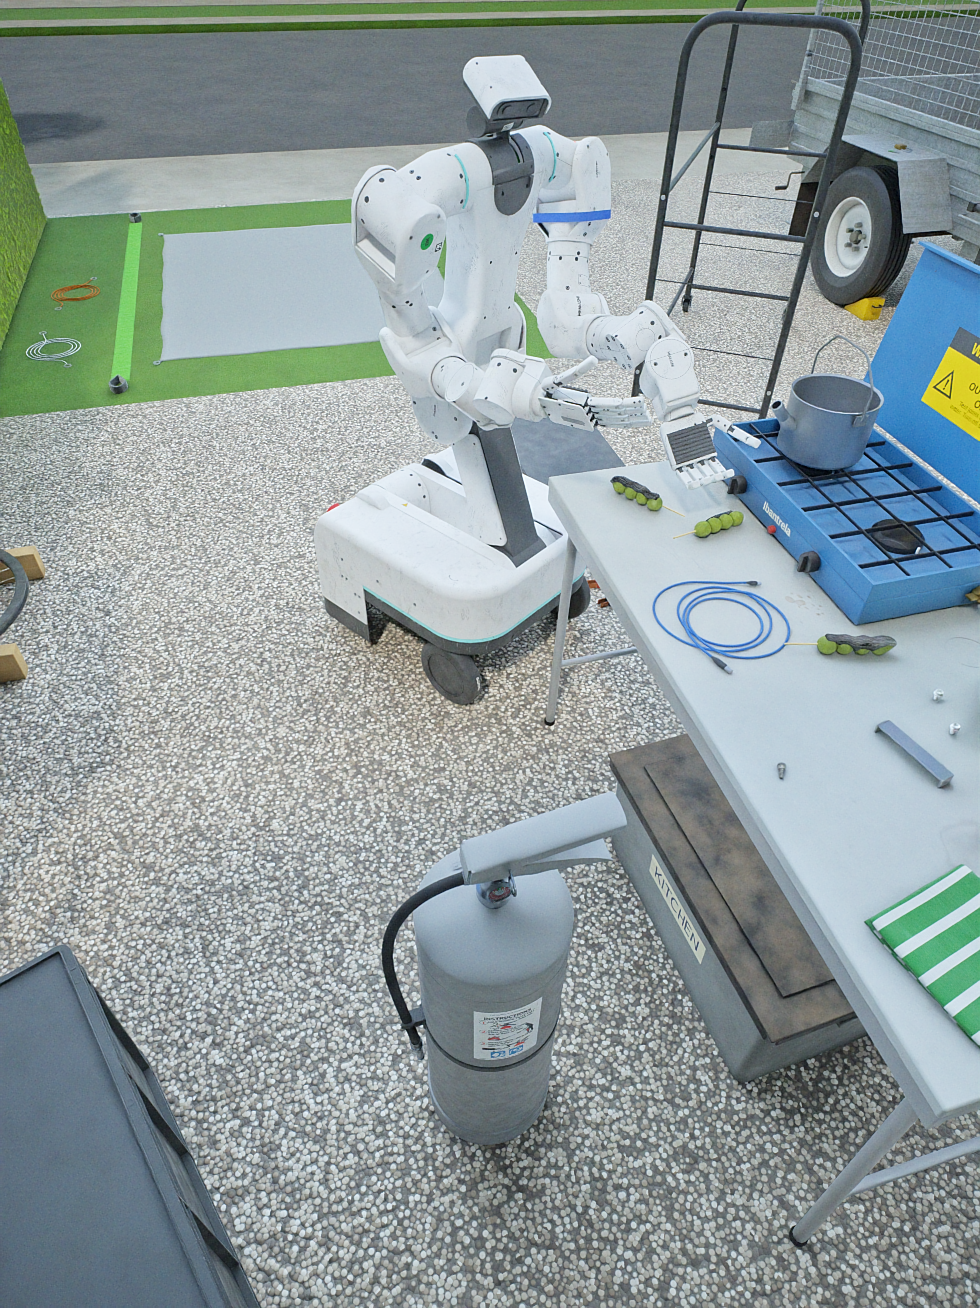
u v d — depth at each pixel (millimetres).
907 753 1080
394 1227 1278
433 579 1853
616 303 4085
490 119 1354
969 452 1360
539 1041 1133
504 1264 1246
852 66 2272
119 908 1666
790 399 1423
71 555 2523
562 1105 1408
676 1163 1347
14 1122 998
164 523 2654
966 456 1366
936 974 848
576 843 924
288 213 5103
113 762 1938
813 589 1328
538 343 3721
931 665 1202
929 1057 800
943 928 891
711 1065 1459
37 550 2539
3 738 1988
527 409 1323
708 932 1350
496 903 974
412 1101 1410
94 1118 1002
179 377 3423
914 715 1129
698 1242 1269
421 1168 1337
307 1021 1506
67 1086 1028
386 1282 1228
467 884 954
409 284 1432
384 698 2101
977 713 1134
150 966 1578
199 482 2835
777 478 1474
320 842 1785
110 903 1673
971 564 1295
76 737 1993
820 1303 1216
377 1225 1280
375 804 1860
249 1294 1180
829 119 4195
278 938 1623
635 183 5713
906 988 849
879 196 3677
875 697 1153
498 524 1891
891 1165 1349
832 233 4068
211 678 2145
